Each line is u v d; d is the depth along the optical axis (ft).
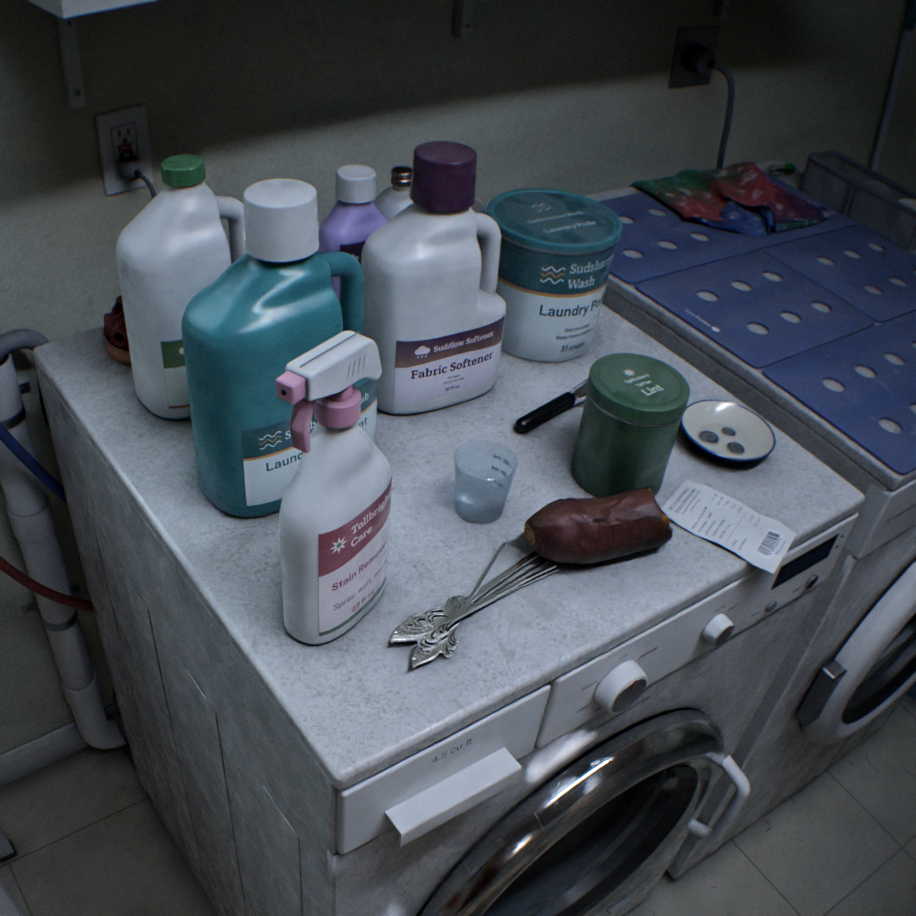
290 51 3.964
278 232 2.520
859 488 3.491
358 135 4.455
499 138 4.886
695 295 4.098
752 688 3.958
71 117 3.684
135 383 3.479
